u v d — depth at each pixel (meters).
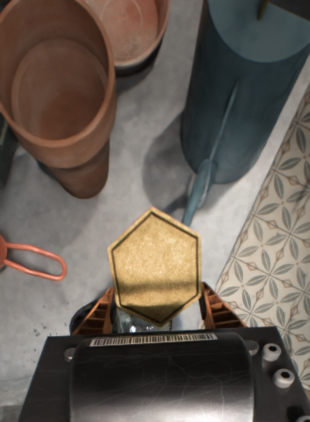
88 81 0.270
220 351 0.060
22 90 0.262
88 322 0.136
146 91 0.326
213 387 0.056
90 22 0.227
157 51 0.317
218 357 0.059
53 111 0.297
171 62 0.319
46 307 0.381
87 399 0.058
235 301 1.171
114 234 0.360
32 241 0.364
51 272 0.371
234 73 0.222
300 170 1.062
